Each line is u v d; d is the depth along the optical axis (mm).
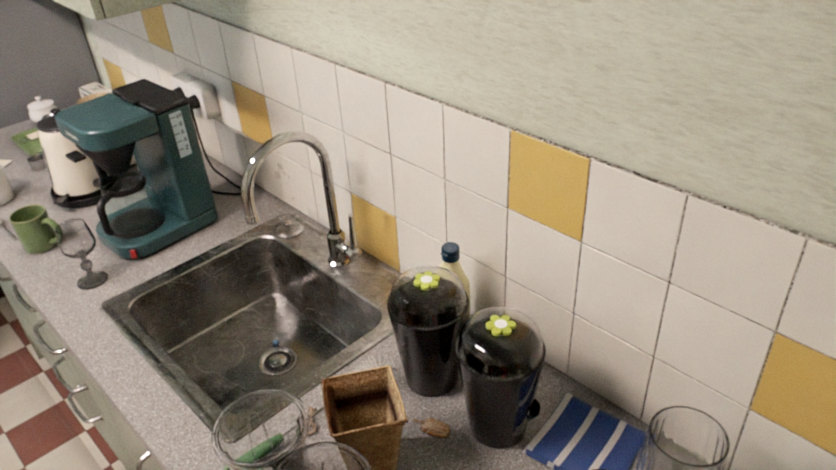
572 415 1159
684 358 1019
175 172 1582
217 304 1645
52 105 2243
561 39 941
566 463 1081
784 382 910
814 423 904
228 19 1599
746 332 919
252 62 1588
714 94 816
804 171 778
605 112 940
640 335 1064
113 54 2243
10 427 2381
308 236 1648
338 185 1545
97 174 1813
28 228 1601
